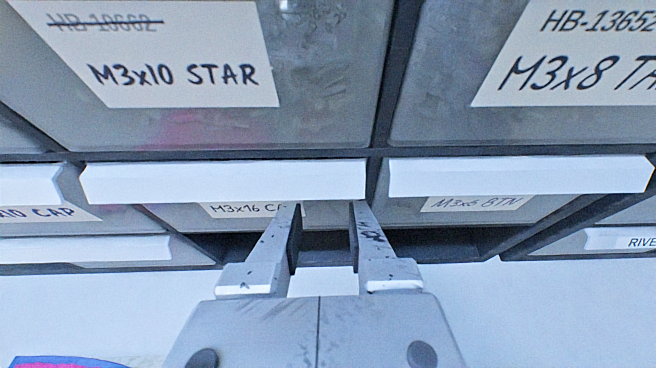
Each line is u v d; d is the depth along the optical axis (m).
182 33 0.057
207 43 0.059
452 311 0.215
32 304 0.212
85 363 0.186
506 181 0.099
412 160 0.099
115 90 0.068
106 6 0.052
